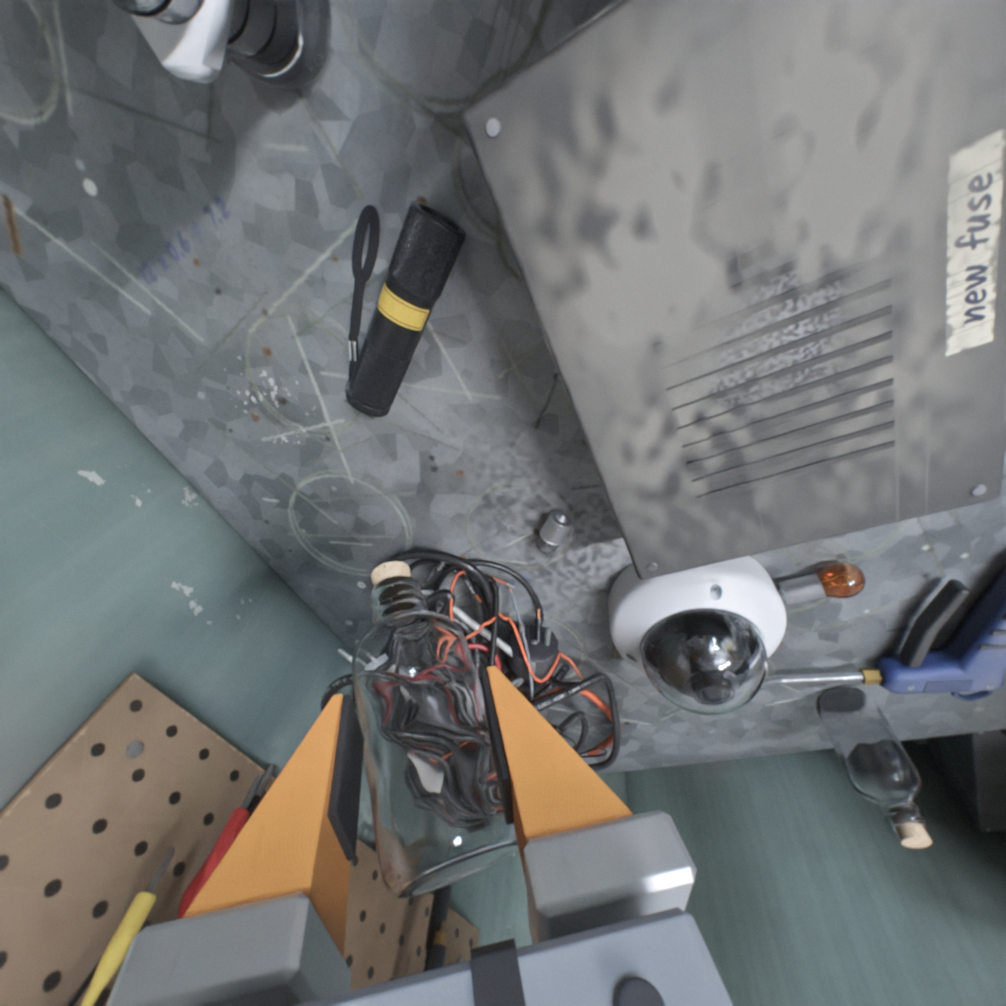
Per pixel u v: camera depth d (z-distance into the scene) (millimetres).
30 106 219
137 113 215
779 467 198
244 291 254
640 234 158
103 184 234
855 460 192
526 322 242
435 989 62
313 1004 62
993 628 285
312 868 86
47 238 253
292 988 71
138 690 259
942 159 136
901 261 151
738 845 840
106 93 212
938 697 352
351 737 120
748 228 151
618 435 199
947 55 124
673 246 157
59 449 276
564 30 179
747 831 850
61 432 279
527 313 239
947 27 122
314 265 241
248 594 355
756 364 176
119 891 225
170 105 211
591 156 149
